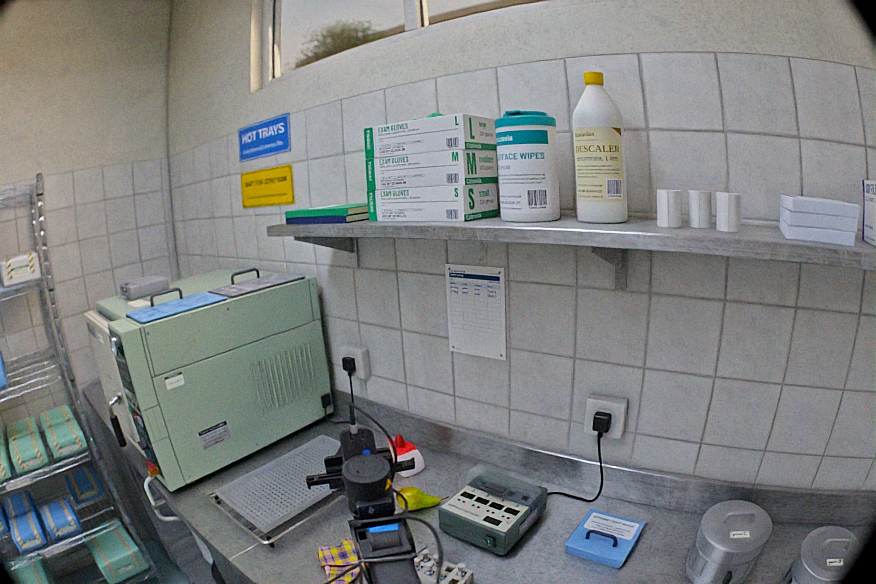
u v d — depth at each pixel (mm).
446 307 1114
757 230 596
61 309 1506
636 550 739
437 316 1135
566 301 930
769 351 686
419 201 886
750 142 638
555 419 1001
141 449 944
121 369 935
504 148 762
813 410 632
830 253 431
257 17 1362
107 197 1652
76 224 1541
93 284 1635
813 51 502
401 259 1163
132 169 1737
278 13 1385
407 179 892
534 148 738
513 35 858
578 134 704
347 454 620
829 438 609
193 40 1601
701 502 788
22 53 1130
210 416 1063
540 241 698
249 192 1494
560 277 927
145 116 1742
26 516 1072
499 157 782
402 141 878
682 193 742
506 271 999
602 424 874
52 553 1032
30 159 1302
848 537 423
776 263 654
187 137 1730
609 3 722
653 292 817
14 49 1087
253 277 1381
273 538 816
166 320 958
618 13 718
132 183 1748
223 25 1449
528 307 986
